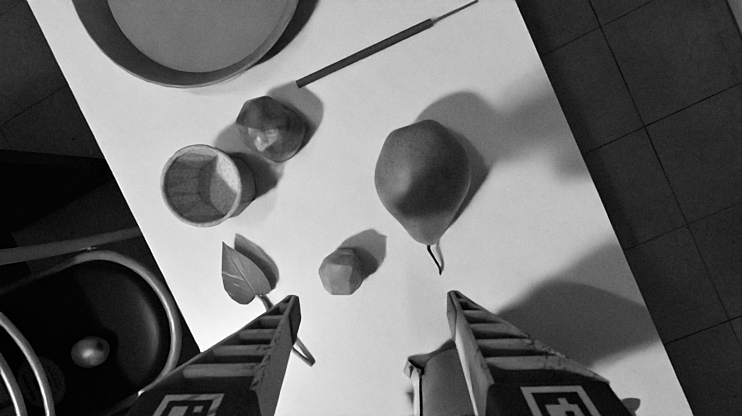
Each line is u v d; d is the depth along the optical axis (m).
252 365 0.128
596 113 1.085
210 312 0.315
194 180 0.301
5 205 1.096
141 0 0.292
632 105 1.073
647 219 1.097
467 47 0.273
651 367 0.280
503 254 0.284
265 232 0.303
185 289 0.316
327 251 0.299
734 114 1.046
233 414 0.108
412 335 0.298
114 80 0.305
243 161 0.298
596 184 1.103
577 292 0.281
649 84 1.063
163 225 0.313
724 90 1.045
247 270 0.298
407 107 0.282
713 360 1.114
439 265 0.285
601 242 0.276
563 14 1.070
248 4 0.284
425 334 0.297
